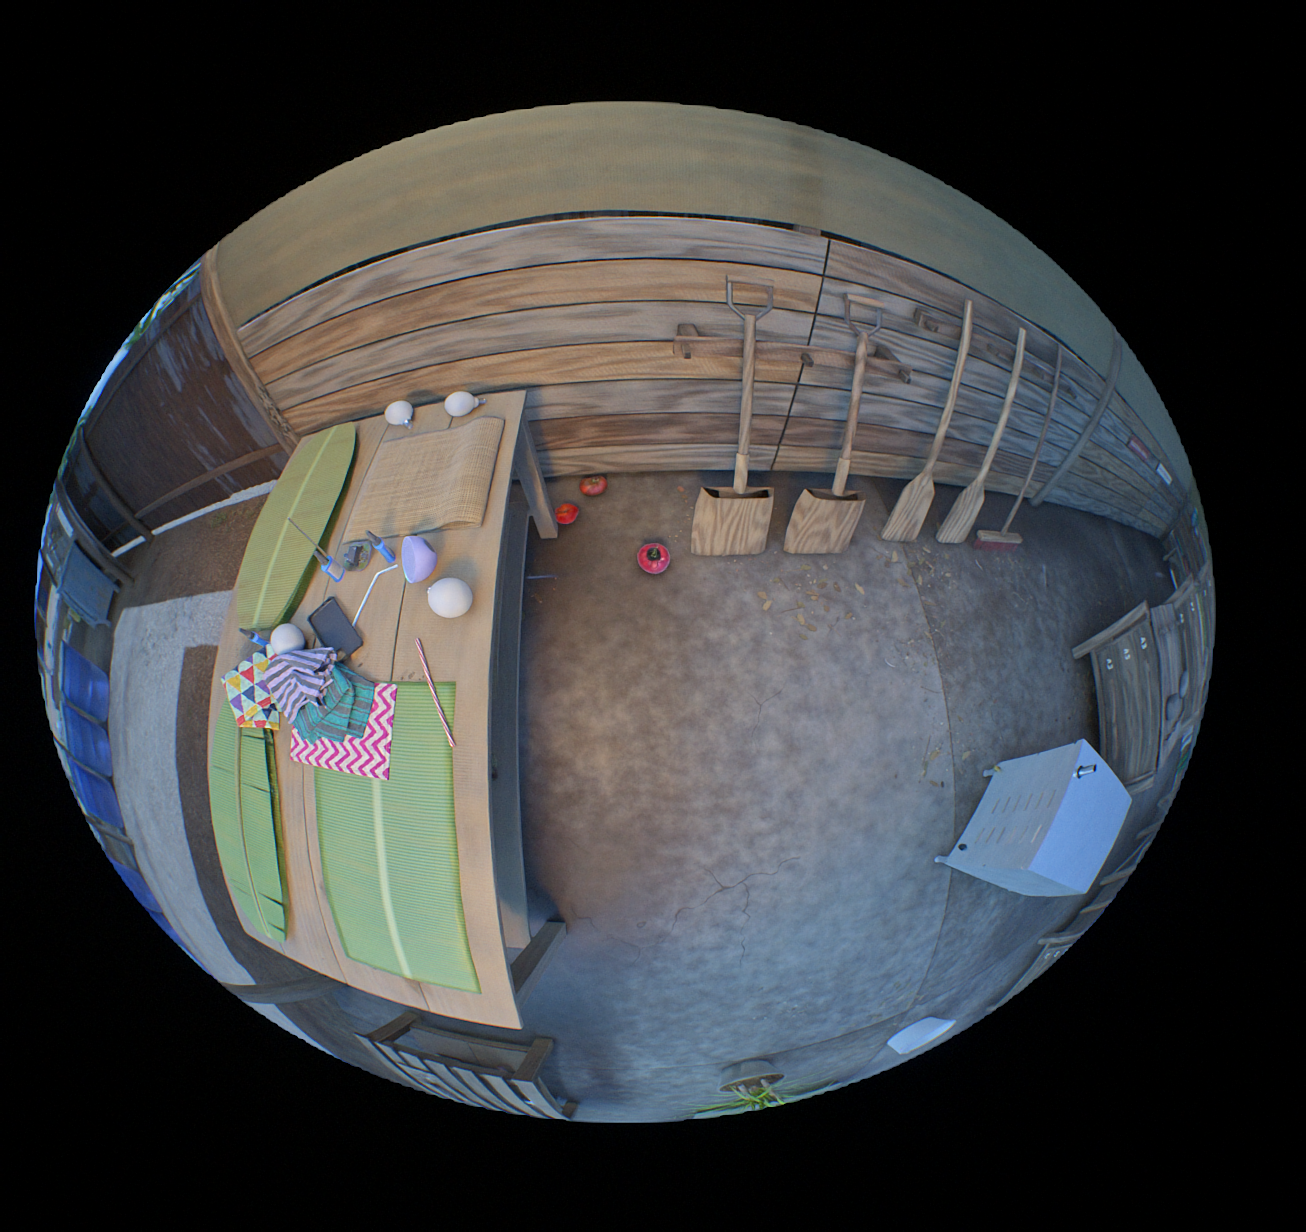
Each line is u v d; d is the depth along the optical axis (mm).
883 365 1054
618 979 1014
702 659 1516
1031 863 593
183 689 1486
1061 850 574
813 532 1563
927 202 319
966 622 1530
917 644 1502
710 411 1487
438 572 867
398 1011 831
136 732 1339
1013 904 901
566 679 1500
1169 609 770
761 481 1844
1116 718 973
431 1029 731
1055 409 1081
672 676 1494
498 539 894
